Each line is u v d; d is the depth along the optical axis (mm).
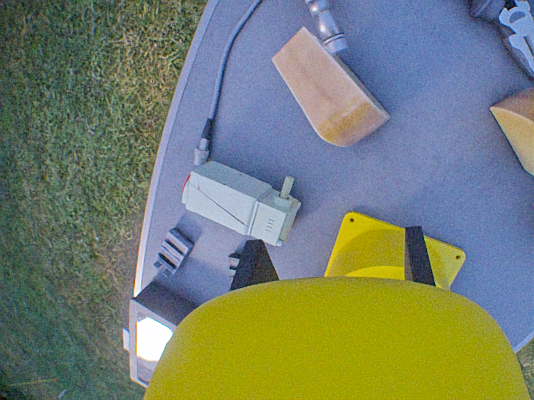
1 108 916
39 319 1549
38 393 2255
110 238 1123
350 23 226
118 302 1290
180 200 316
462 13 211
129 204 1036
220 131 279
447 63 231
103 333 1437
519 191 268
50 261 1263
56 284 1321
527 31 198
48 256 1248
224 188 257
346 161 278
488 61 225
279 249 327
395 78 242
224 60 246
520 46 204
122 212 1057
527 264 299
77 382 1830
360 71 243
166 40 768
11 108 905
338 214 301
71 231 1139
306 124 268
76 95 867
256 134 277
